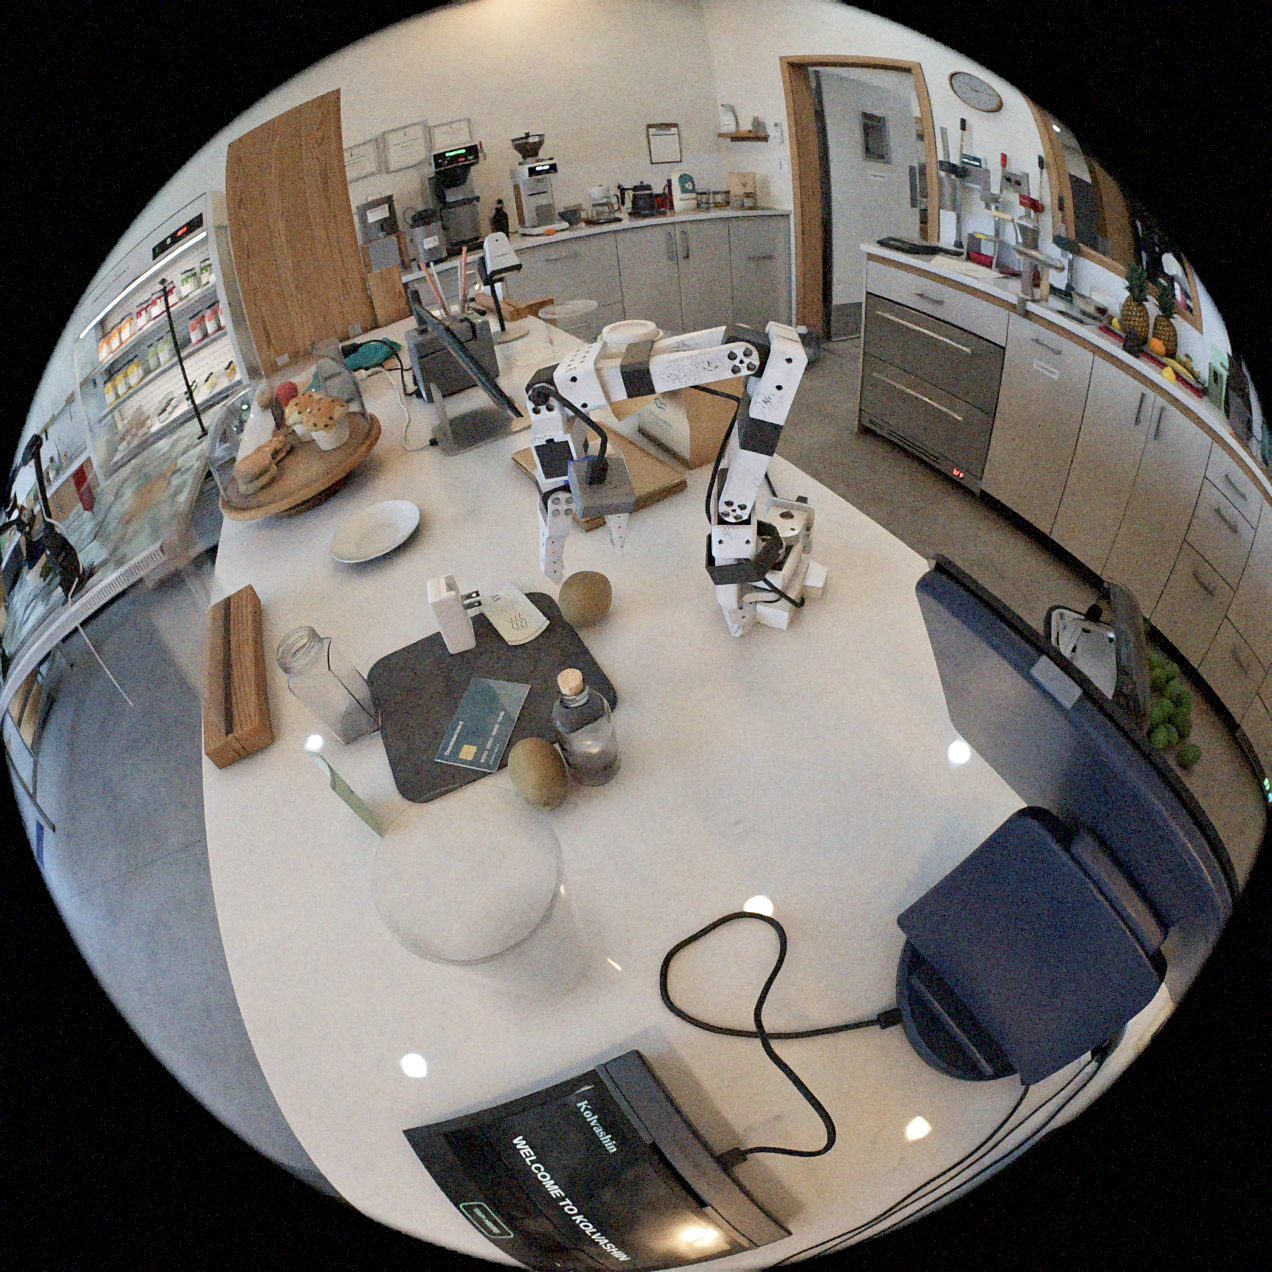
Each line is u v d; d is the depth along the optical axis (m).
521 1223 0.180
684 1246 0.159
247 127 1.397
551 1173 0.212
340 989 0.319
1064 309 1.452
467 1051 0.294
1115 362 1.251
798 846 0.383
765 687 0.482
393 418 0.954
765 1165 0.225
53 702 1.833
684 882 0.374
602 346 0.393
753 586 0.518
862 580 0.560
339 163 1.091
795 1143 0.235
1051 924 0.208
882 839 0.378
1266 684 0.939
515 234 2.742
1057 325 1.397
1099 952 0.178
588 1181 0.206
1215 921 0.083
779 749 0.440
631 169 2.891
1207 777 1.141
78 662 2.034
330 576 0.645
